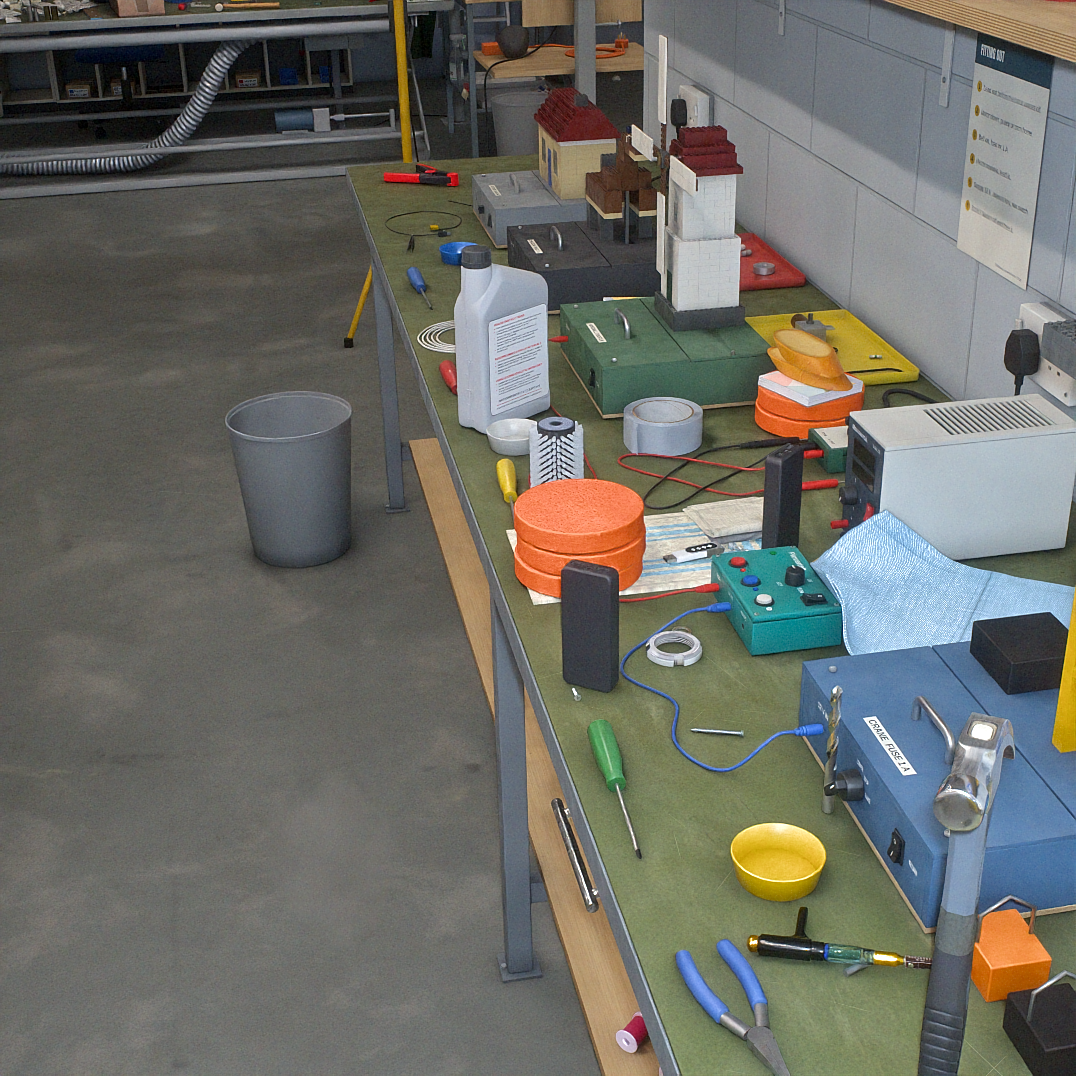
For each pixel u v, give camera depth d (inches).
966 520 70.05
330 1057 91.96
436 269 115.24
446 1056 91.83
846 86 99.84
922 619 66.26
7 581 148.06
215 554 152.20
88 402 190.46
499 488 79.70
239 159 310.70
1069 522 74.60
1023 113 77.44
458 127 333.70
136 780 118.01
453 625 138.40
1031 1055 43.15
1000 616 66.31
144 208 276.76
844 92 100.28
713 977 47.10
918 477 68.55
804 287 109.18
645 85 149.01
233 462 172.61
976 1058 43.88
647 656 64.18
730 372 87.84
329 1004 95.96
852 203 100.98
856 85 98.21
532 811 100.48
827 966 47.41
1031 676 54.81
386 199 134.70
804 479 79.82
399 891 105.56
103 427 182.93
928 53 87.50
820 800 55.04
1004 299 81.73
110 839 111.48
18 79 370.06
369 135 297.86
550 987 96.86
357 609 141.47
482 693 128.06
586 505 69.59
